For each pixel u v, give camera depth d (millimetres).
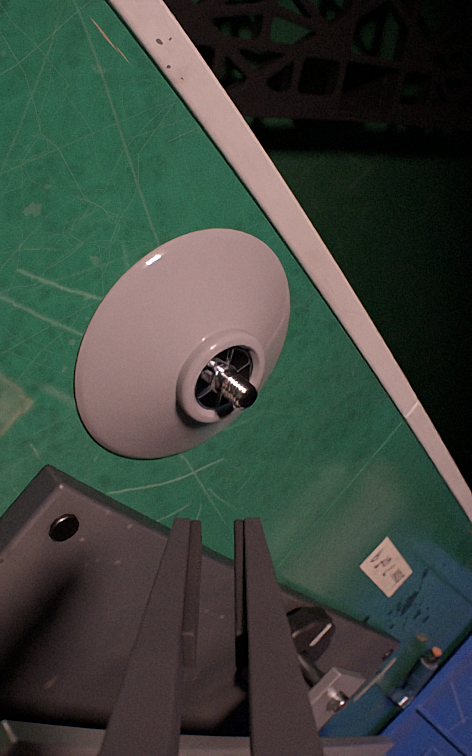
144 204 184
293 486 302
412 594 479
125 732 83
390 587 442
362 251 1574
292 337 250
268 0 927
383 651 472
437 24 1354
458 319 2008
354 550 376
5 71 143
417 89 1418
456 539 479
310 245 231
